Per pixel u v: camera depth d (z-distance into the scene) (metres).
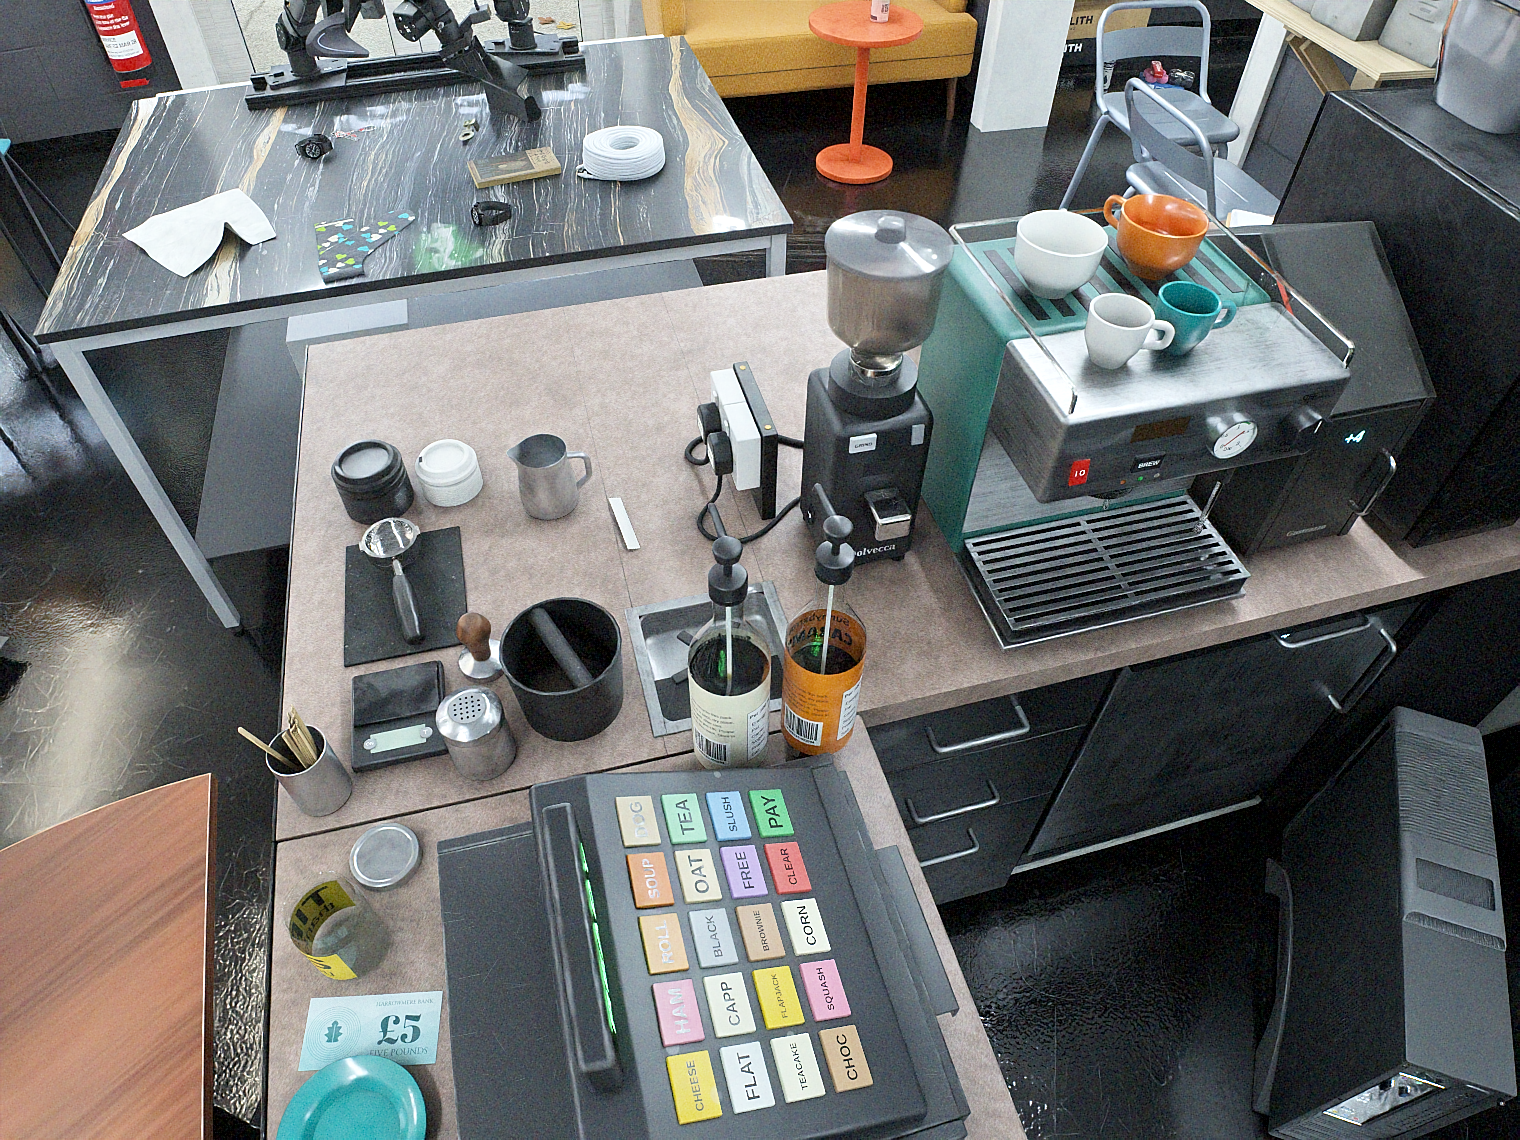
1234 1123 1.610
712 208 1.907
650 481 1.352
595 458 1.382
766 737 0.982
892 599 1.215
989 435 1.078
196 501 2.587
